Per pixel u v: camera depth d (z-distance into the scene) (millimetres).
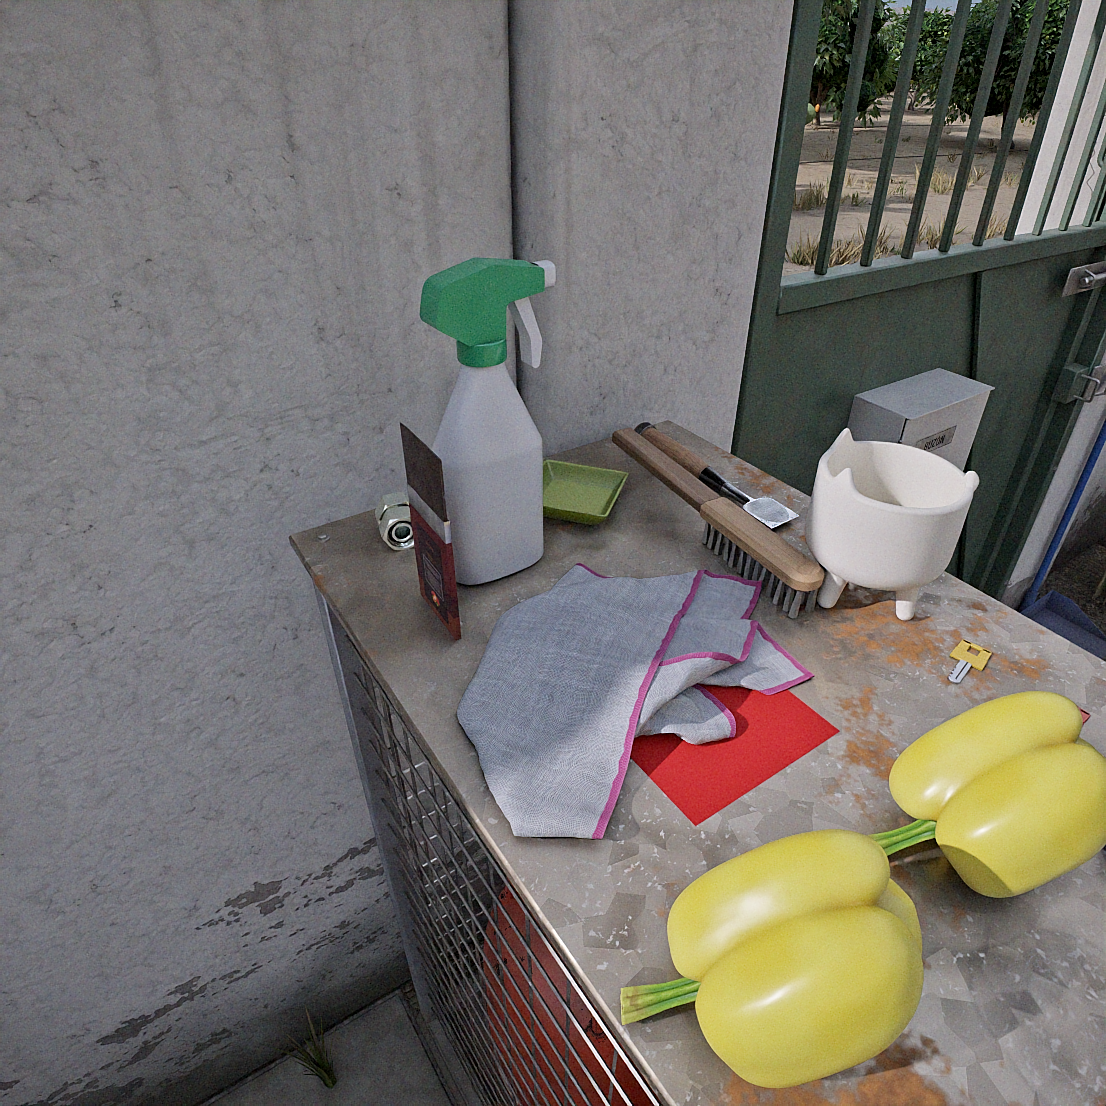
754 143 764
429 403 761
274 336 641
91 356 565
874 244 1035
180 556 685
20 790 701
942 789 369
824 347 1109
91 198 517
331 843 998
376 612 568
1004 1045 316
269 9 521
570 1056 806
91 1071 953
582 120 645
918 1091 302
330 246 630
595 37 613
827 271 1022
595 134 659
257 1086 1150
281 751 868
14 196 490
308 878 1007
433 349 734
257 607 758
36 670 655
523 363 812
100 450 601
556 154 651
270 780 880
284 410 678
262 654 789
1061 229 1332
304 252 621
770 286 939
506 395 528
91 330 557
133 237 544
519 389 838
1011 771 352
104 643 681
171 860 853
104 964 873
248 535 715
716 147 739
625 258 745
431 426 776
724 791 433
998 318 1372
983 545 1900
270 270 612
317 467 724
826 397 1175
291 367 663
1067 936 357
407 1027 1232
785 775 443
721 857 397
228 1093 1141
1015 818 337
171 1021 996
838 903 290
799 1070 273
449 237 687
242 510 700
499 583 600
